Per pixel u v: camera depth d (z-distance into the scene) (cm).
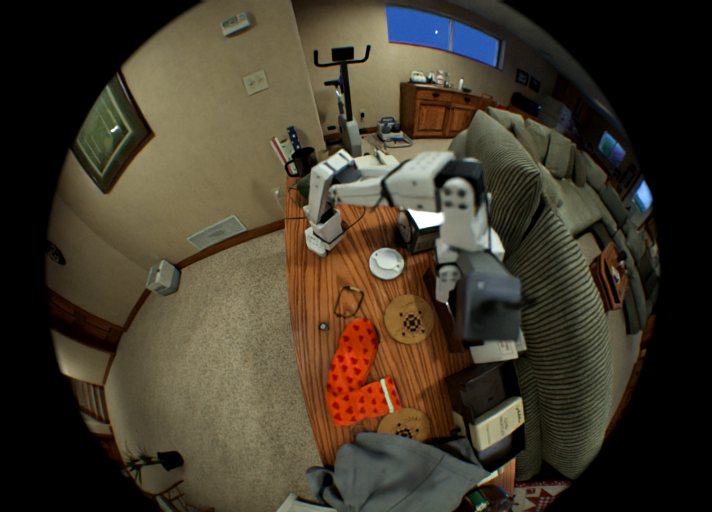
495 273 9.2
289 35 28.5
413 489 11.6
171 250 117.9
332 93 154.0
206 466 51.5
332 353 31.4
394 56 111.4
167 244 109.9
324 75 129.5
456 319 10.4
